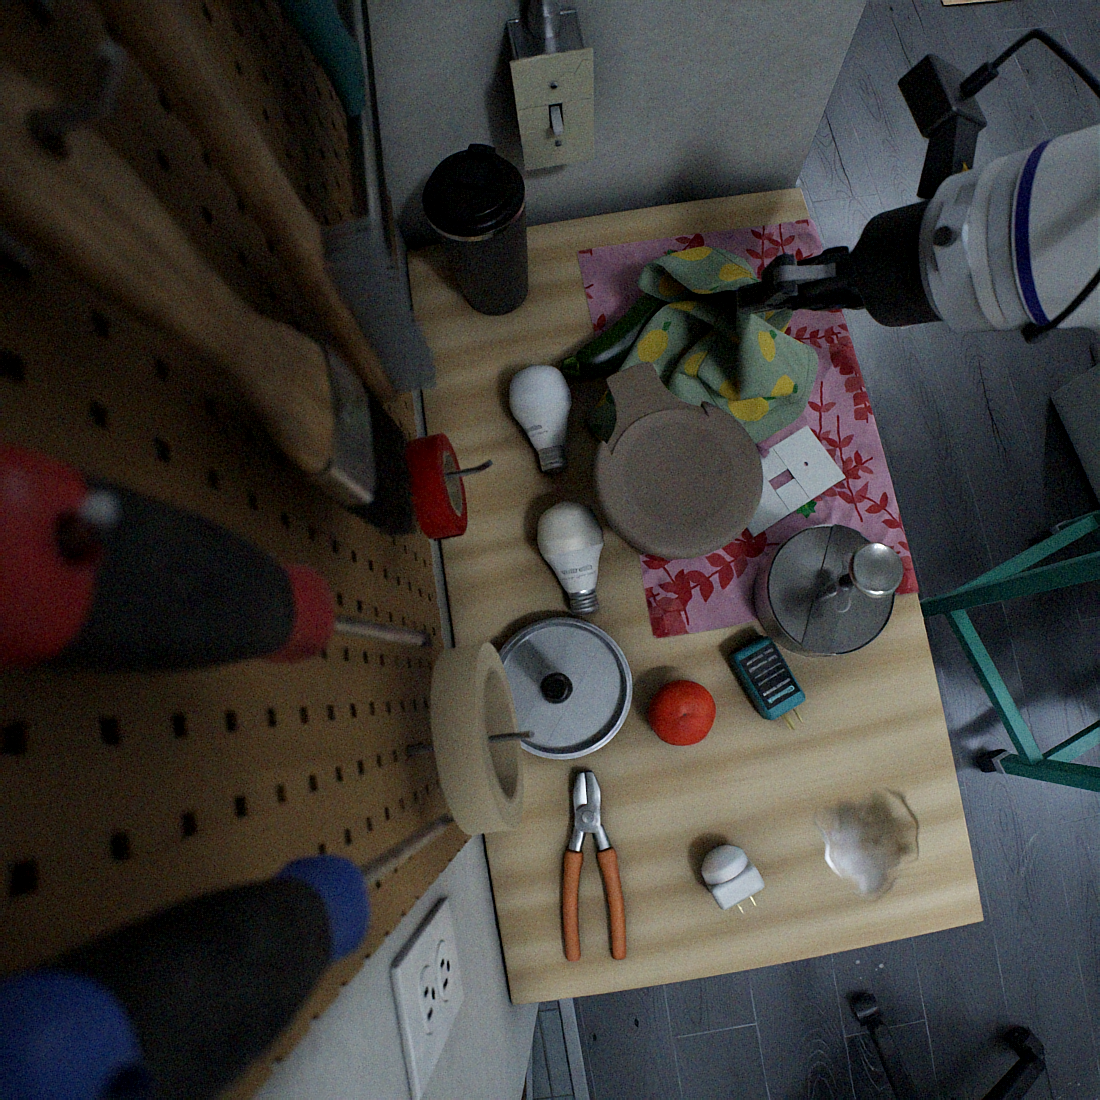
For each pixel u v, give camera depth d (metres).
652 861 0.572
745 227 0.666
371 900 0.260
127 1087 0.079
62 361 0.135
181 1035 0.086
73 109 0.095
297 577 0.158
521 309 0.663
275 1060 0.171
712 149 0.629
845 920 0.554
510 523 0.628
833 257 0.399
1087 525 1.281
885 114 1.693
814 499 0.615
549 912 0.570
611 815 0.581
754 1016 1.353
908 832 0.563
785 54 0.526
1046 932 1.343
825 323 0.642
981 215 0.313
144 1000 0.082
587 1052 1.359
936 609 1.314
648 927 0.563
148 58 0.146
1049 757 1.213
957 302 0.345
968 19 1.736
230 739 0.182
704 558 0.612
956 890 0.553
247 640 0.129
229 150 0.179
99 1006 0.077
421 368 0.343
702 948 0.558
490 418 0.646
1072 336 1.561
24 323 0.125
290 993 0.113
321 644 0.165
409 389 0.351
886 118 1.690
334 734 0.258
